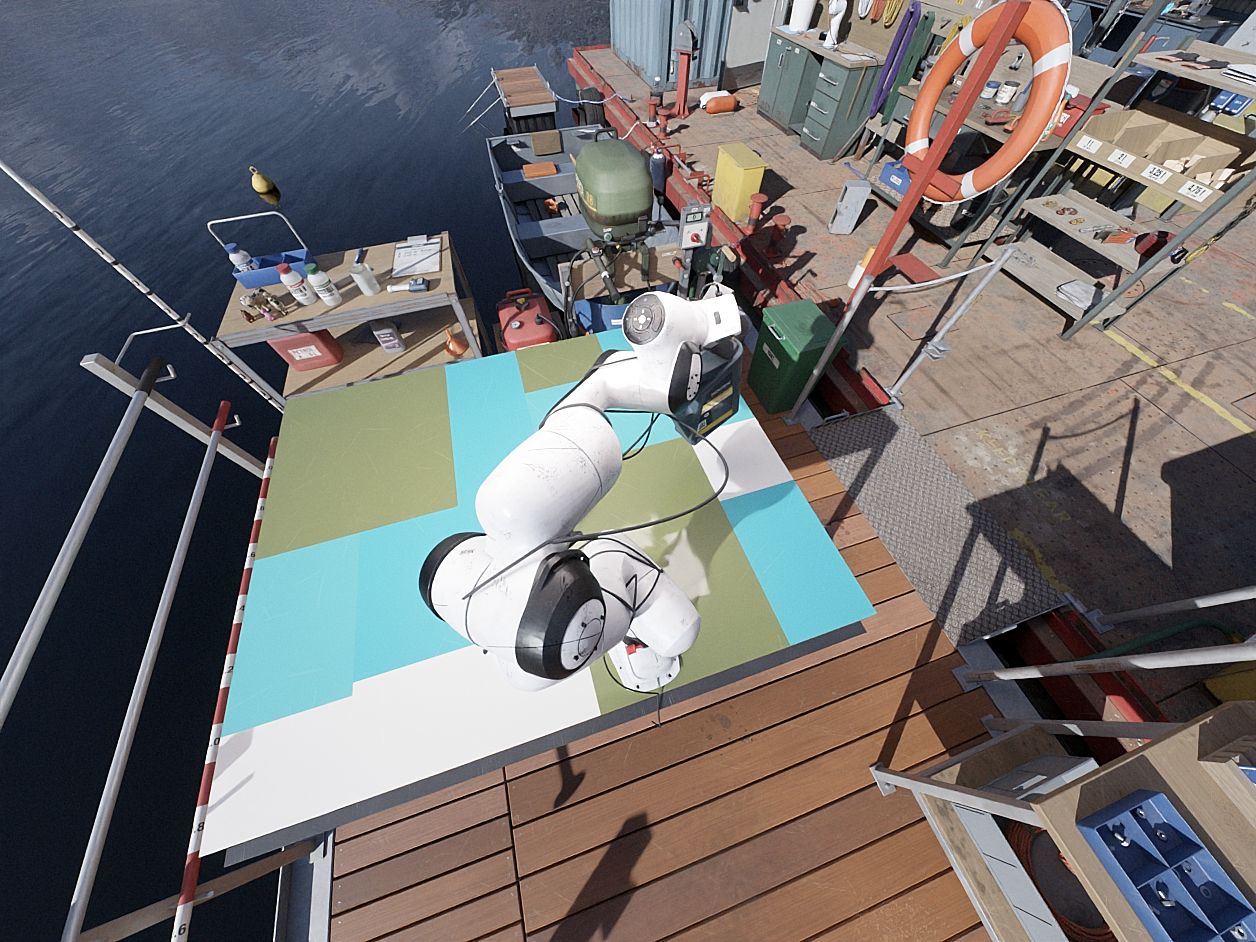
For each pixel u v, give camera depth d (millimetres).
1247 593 1341
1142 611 1629
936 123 3039
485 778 1526
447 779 824
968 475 2225
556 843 1424
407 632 977
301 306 1664
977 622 1803
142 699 971
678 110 5154
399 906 1339
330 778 824
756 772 1527
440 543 434
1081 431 2382
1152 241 2414
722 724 1612
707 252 1984
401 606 1011
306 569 1065
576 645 348
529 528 367
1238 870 792
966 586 1890
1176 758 894
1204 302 3039
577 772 1533
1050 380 2609
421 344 2059
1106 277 3211
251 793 811
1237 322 2910
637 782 1515
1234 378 2605
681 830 1439
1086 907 1136
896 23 3674
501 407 1364
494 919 1321
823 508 2128
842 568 1051
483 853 1410
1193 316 2950
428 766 834
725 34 5134
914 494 2159
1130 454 2289
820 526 1116
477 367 1470
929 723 1604
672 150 4620
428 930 1308
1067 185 2871
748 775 1523
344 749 850
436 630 979
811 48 4099
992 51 1570
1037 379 2615
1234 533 2021
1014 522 2070
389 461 1250
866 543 2019
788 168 4335
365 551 1091
